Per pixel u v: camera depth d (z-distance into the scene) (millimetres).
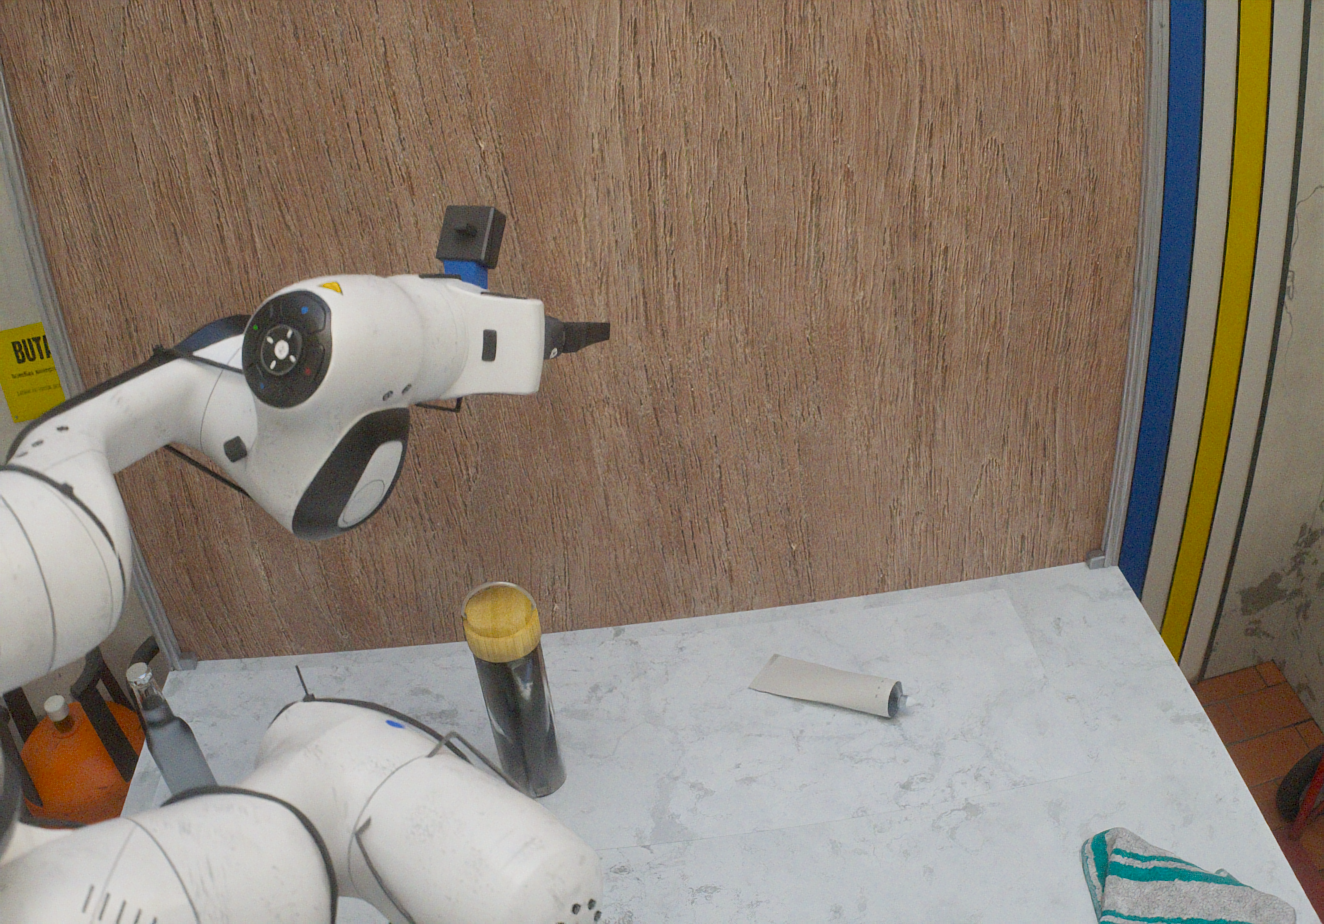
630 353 1165
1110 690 1152
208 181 1032
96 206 1029
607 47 1005
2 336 1512
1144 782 1029
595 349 1159
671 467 1236
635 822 1071
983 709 1156
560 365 1165
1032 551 1337
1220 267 1645
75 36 938
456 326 742
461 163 1050
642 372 1177
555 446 1212
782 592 1334
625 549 1286
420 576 1285
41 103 966
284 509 697
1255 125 1524
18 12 915
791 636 1295
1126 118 1067
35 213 1022
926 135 1068
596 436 1210
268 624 1306
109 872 437
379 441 695
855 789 1081
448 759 635
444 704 1241
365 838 590
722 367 1181
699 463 1237
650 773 1128
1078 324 1185
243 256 1075
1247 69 1477
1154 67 1020
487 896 550
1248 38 1451
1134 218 1125
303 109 1007
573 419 1198
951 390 1215
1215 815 971
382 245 1084
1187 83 1483
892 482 1269
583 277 1119
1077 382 1222
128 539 558
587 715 1211
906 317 1167
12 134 971
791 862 1010
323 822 587
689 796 1096
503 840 570
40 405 1577
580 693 1242
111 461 645
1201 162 1551
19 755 1565
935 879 969
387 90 1007
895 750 1121
